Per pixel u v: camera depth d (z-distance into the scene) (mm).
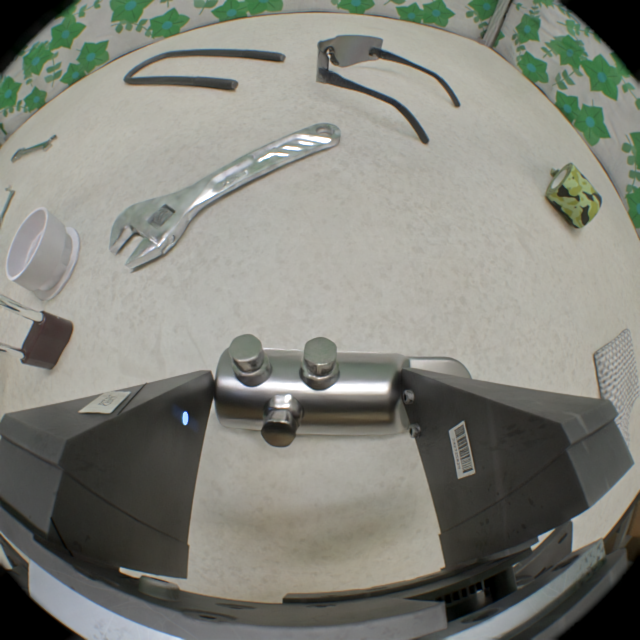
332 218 187
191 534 130
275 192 191
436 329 170
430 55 290
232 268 175
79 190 193
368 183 197
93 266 172
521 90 300
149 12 221
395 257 181
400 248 183
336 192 193
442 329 170
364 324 169
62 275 165
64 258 162
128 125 217
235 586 121
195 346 161
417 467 148
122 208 186
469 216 195
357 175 198
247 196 189
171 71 253
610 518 120
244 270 175
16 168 216
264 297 171
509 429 50
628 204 236
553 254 193
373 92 191
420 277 179
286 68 246
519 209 203
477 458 61
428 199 196
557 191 183
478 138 226
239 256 177
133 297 167
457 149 216
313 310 170
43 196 193
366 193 194
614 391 144
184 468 77
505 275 183
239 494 141
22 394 141
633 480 130
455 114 235
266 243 180
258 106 220
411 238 186
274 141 194
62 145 217
